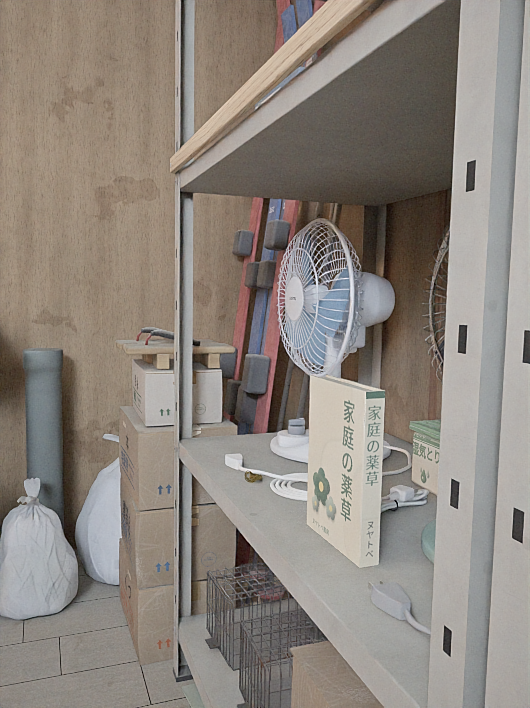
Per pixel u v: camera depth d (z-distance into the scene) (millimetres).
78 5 1735
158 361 1299
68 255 1793
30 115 1721
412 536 755
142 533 1277
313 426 764
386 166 920
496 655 361
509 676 351
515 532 344
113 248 1834
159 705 1181
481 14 363
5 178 1715
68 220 1783
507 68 354
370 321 1131
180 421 1235
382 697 489
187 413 1238
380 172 966
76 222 1791
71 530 1876
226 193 1197
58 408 1683
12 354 1768
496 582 360
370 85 565
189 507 1260
